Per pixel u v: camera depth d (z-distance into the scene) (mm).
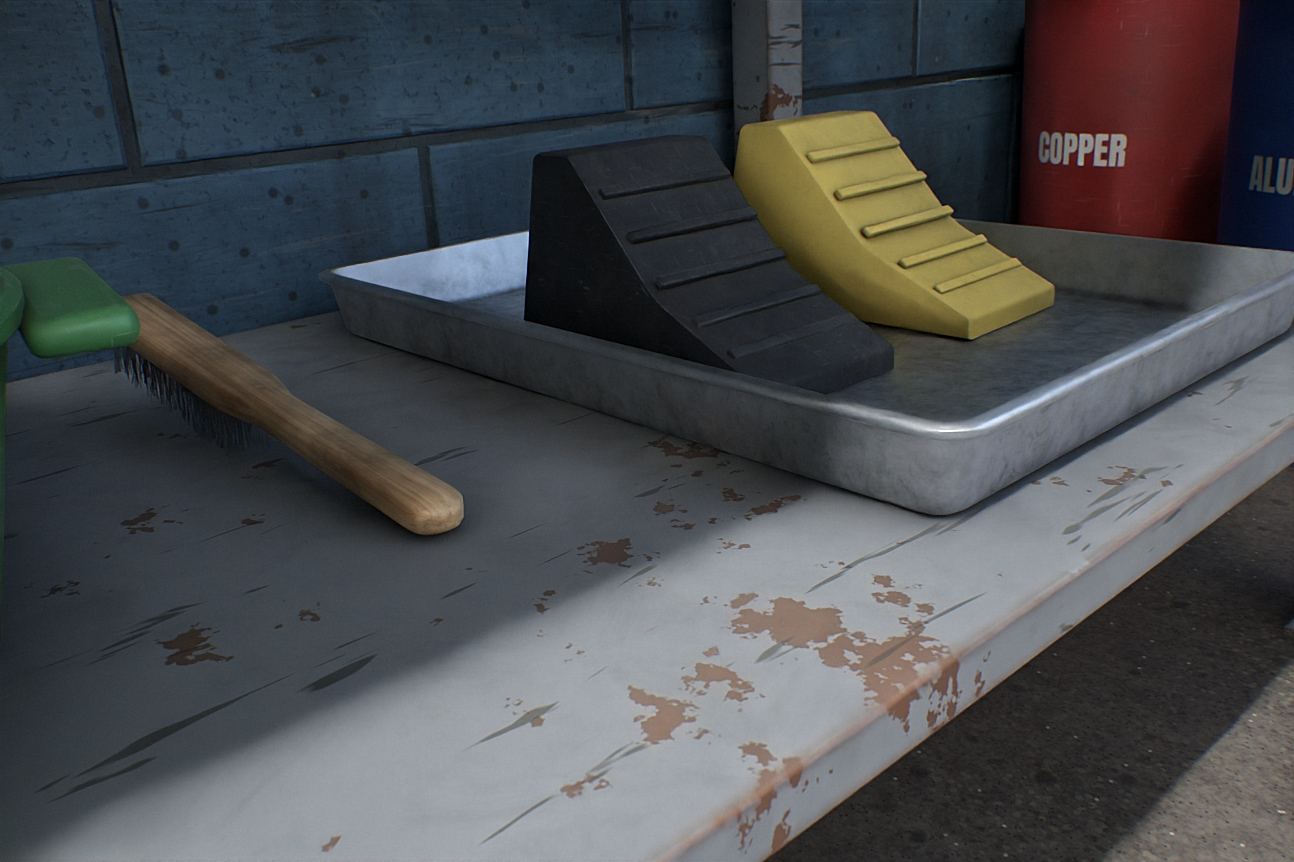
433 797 274
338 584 384
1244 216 984
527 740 294
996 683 343
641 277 550
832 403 415
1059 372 555
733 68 980
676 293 553
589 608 359
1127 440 473
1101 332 618
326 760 290
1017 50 1316
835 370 539
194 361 509
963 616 343
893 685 310
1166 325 625
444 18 804
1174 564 838
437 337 623
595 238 566
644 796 270
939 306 619
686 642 337
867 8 1117
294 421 463
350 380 613
